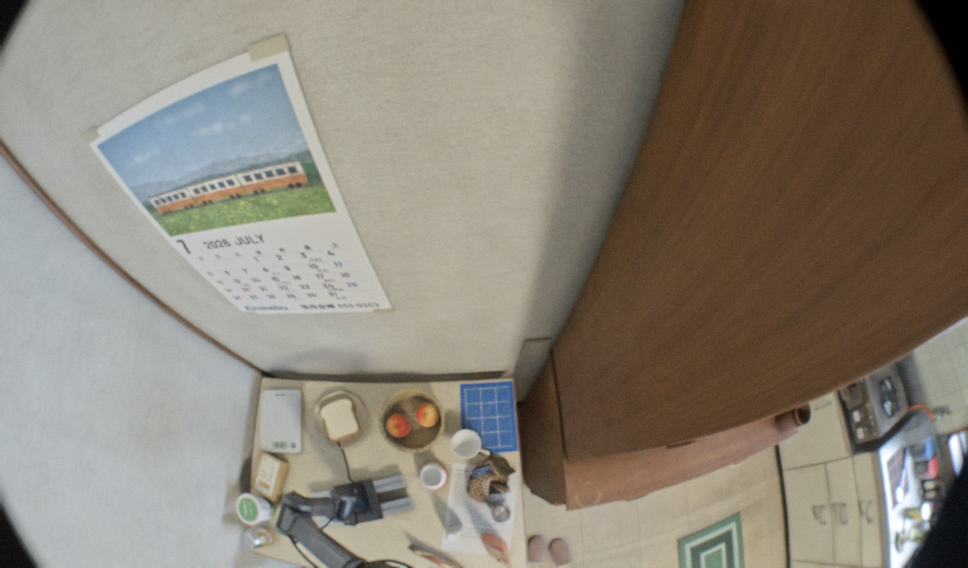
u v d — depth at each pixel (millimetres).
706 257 254
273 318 747
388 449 971
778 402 157
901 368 721
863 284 93
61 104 175
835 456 842
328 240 507
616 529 1306
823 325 123
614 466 738
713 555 1096
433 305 712
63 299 335
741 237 204
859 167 87
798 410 679
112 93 208
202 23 193
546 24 251
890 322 73
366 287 634
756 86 153
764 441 697
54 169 246
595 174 420
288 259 542
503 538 804
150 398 569
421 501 877
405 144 371
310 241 505
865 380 766
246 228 462
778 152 150
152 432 544
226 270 556
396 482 883
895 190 66
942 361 449
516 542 794
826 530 712
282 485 874
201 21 191
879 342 80
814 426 1050
